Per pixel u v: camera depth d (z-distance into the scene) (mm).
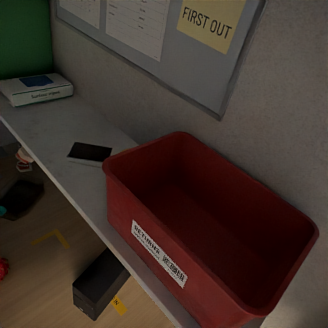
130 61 656
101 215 549
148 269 480
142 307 933
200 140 597
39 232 1069
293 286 561
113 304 920
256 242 543
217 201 583
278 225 495
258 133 491
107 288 813
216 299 353
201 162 580
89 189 596
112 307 912
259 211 515
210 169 568
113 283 837
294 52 402
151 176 597
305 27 380
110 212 504
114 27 654
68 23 791
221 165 544
